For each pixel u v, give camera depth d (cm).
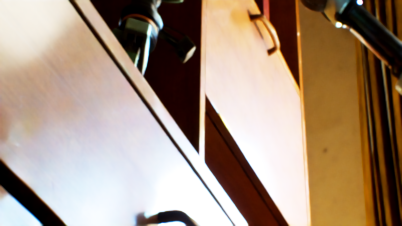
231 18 169.8
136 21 128.4
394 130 255.4
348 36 301.1
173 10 157.7
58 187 78.1
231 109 158.5
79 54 87.0
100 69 90.7
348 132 282.5
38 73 78.9
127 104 95.1
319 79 298.4
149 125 99.4
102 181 86.1
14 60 75.6
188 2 156.8
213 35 157.4
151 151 98.5
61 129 80.7
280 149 183.6
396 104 254.6
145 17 130.5
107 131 89.3
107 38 93.3
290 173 187.1
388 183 247.6
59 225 78.1
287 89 199.2
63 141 80.6
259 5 201.1
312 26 311.2
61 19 85.0
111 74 92.9
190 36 152.4
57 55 82.8
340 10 138.7
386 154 253.6
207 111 151.2
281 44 220.4
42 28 81.2
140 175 94.5
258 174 165.8
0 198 69.6
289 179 185.4
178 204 102.7
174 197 102.0
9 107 73.4
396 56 135.6
